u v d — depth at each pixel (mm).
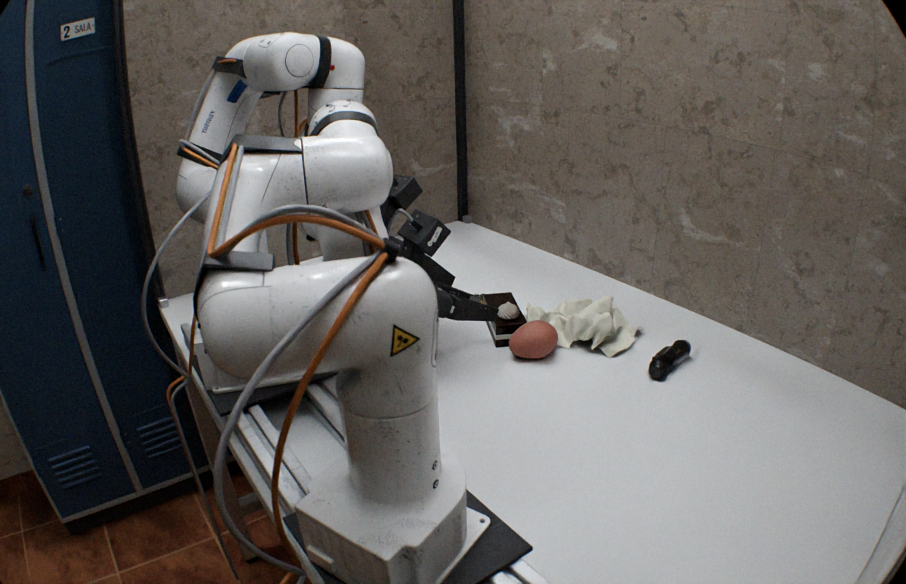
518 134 1284
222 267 383
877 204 677
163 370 1498
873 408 711
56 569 1319
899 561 80
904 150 610
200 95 739
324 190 527
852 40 623
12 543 1362
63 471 1372
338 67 731
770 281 875
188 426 1599
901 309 678
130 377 1441
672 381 826
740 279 924
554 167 1223
